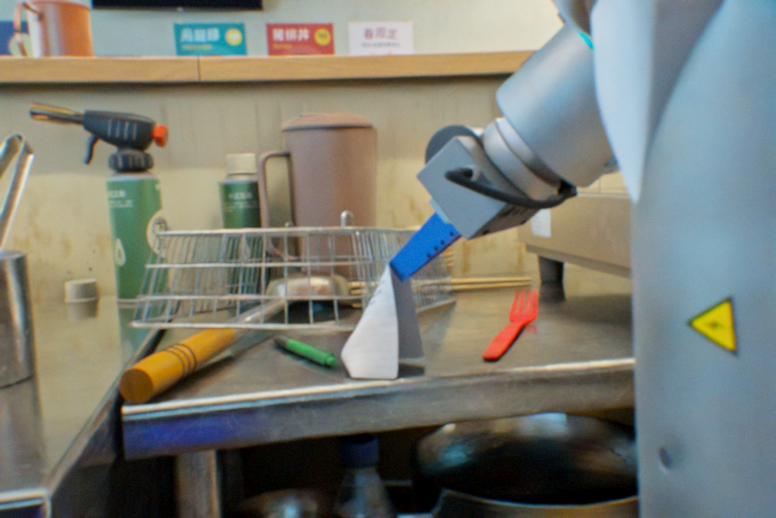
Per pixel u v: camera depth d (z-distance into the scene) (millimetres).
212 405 594
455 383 624
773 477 248
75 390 603
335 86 1156
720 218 249
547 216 1002
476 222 552
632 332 748
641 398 296
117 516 597
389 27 5099
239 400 598
